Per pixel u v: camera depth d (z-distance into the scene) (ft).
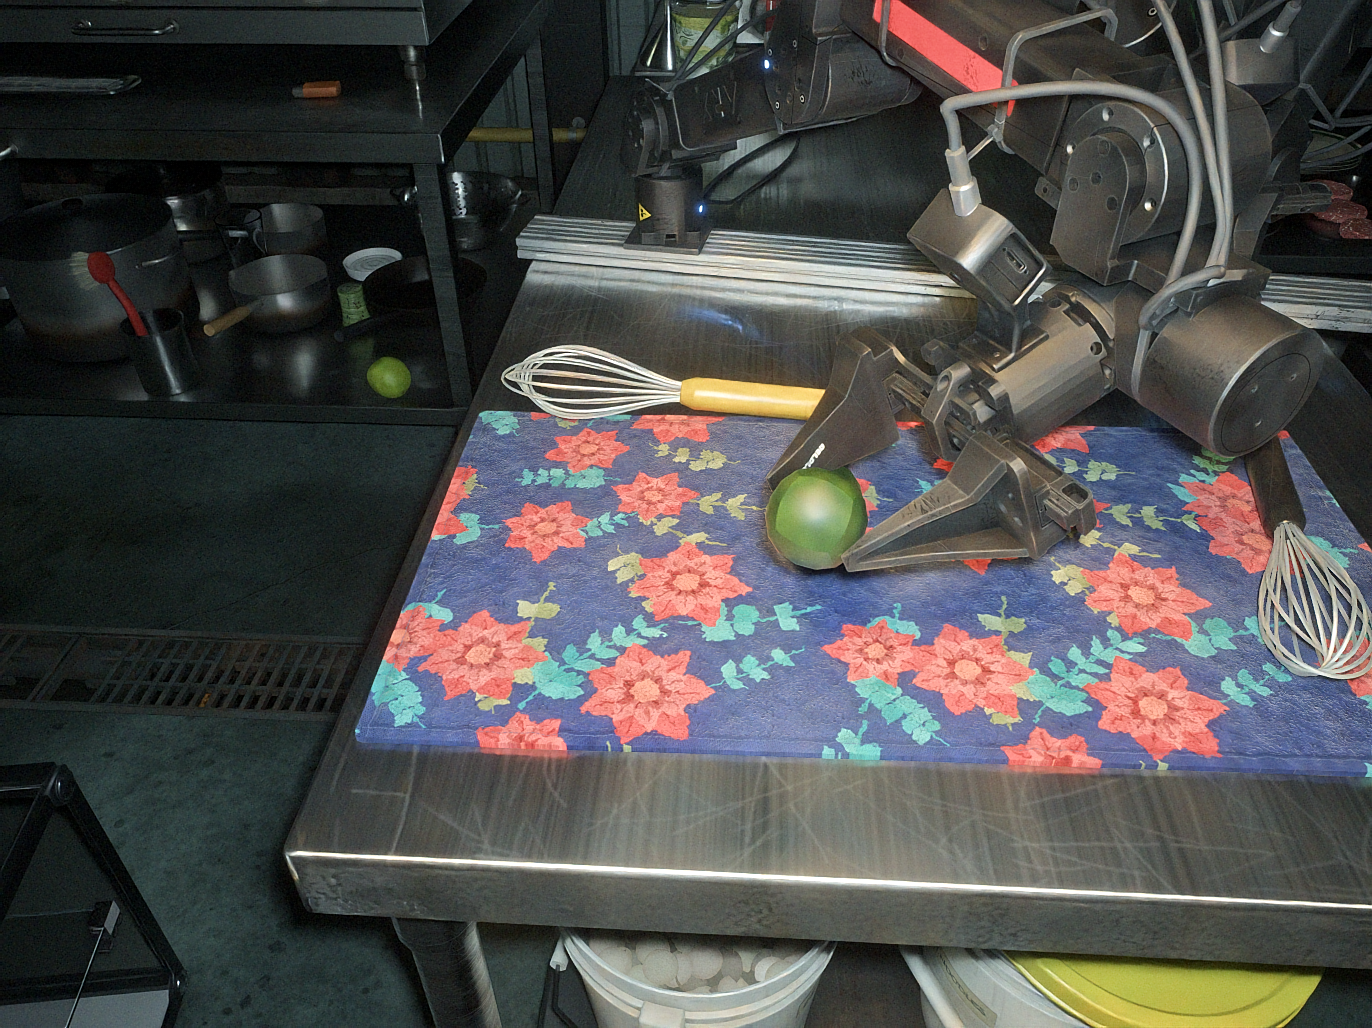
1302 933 1.525
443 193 5.072
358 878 1.590
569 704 1.781
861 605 1.968
